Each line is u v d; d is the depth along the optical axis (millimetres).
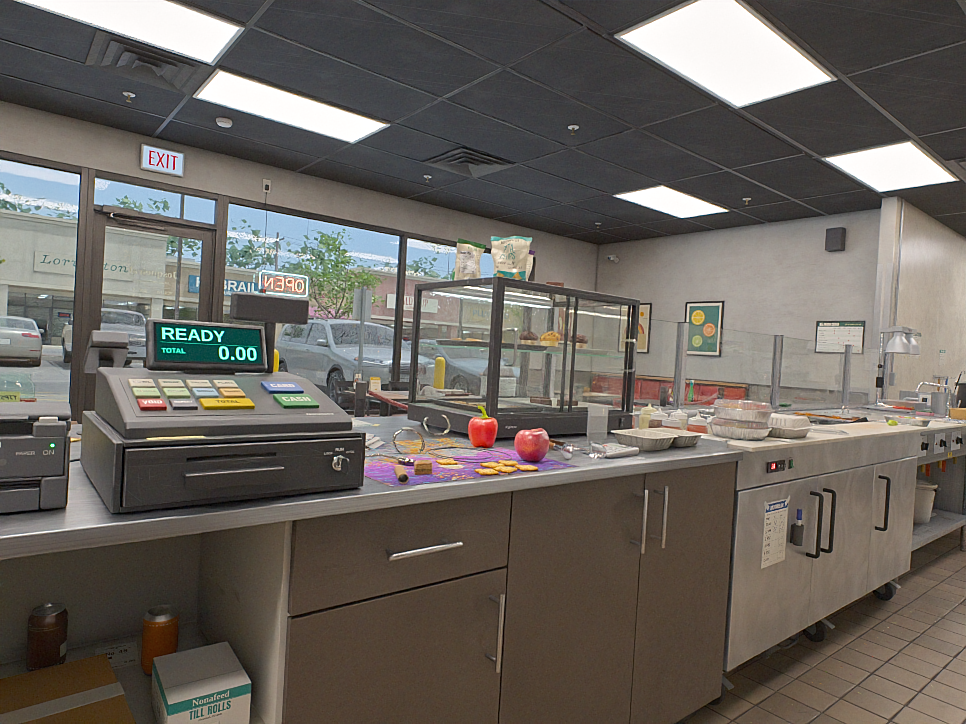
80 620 1301
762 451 2076
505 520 1340
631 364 2240
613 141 4469
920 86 3348
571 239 8216
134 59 3576
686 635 1832
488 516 1308
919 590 3368
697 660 1879
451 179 5713
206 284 5394
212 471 942
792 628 2296
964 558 4021
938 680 2375
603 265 8480
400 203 6510
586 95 3714
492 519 1316
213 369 1232
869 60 3104
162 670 1069
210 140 4993
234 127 4646
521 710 1401
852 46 2981
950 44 2928
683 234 7509
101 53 3523
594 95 3707
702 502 1852
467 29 3033
